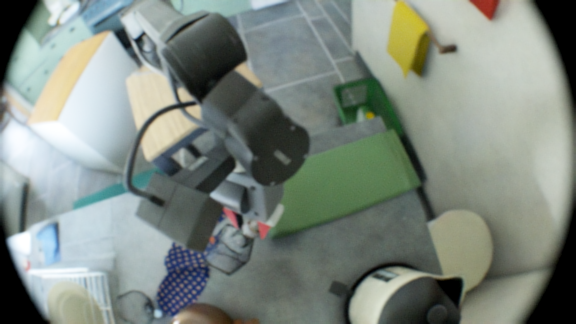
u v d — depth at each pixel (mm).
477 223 717
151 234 571
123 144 1737
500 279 678
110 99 1548
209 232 209
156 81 750
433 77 981
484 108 704
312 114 1736
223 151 259
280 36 2141
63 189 1842
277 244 525
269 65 1996
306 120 1722
